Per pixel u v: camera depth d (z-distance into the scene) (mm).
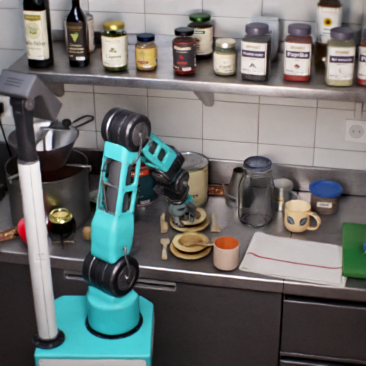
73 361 2067
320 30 2477
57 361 2068
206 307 2495
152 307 2250
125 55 2491
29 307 2647
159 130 2901
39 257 1975
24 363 2771
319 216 2713
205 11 2665
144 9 2708
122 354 2064
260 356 2540
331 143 2785
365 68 2343
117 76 2467
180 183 2221
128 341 2112
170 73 2486
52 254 2515
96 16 2752
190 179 2715
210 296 2473
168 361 2628
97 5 2733
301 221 2586
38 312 2056
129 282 2098
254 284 2392
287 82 2404
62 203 2578
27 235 1954
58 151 2530
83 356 2062
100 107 2908
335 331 2437
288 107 2759
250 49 2371
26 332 2701
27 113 1812
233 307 2474
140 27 2738
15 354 2760
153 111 2872
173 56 2453
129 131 1943
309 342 2475
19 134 1828
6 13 2816
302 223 2591
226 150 2882
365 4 2530
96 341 2113
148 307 2248
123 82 2468
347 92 2334
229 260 2396
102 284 2066
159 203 2809
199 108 2830
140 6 2704
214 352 2570
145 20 2723
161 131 2901
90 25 2650
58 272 2554
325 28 2469
